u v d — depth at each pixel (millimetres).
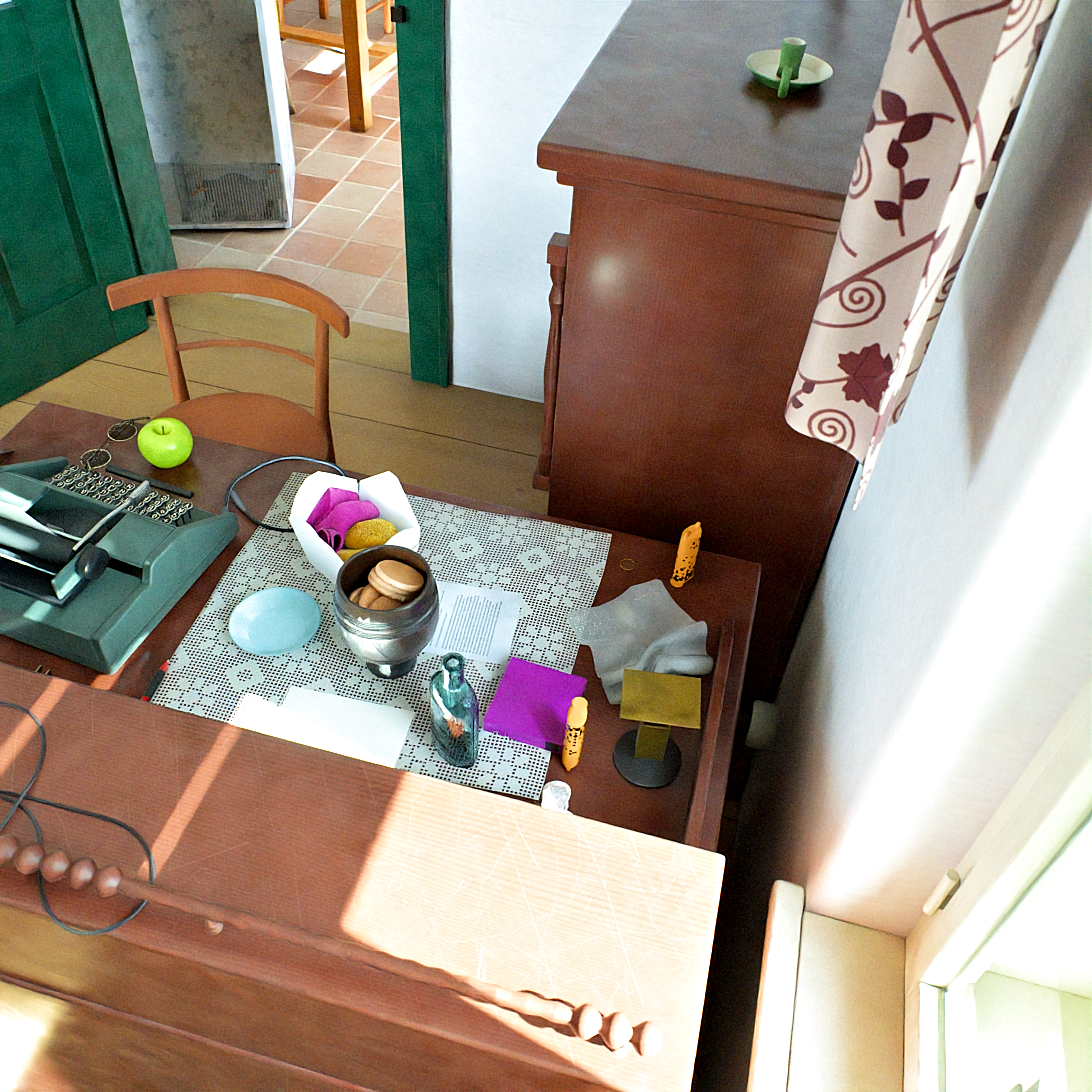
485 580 1451
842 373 796
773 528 1596
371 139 4136
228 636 1351
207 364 3011
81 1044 1169
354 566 1264
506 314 2810
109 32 2694
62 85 2545
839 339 778
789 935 1090
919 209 696
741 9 1624
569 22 2253
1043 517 692
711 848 1180
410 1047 867
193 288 2045
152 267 3122
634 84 1380
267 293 2052
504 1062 833
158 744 987
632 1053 815
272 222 3540
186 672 1306
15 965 996
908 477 1083
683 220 1291
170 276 2015
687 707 1163
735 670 1366
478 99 2422
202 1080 1141
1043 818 769
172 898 842
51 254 2732
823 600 1532
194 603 1388
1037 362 708
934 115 655
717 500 1587
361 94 4072
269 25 3229
